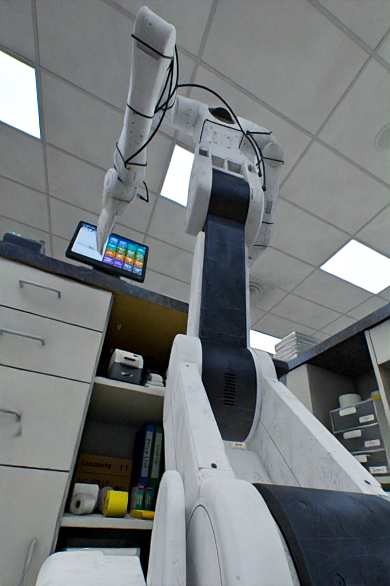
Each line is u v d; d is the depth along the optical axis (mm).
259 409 470
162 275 4119
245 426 471
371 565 153
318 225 3211
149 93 729
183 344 483
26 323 892
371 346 1142
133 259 1537
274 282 4082
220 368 472
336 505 188
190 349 478
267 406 452
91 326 979
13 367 830
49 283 978
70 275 1012
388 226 3159
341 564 149
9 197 3176
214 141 852
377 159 2570
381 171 2657
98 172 2855
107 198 894
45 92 2307
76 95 2310
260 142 1030
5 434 753
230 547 143
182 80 2180
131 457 1456
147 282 4278
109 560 430
